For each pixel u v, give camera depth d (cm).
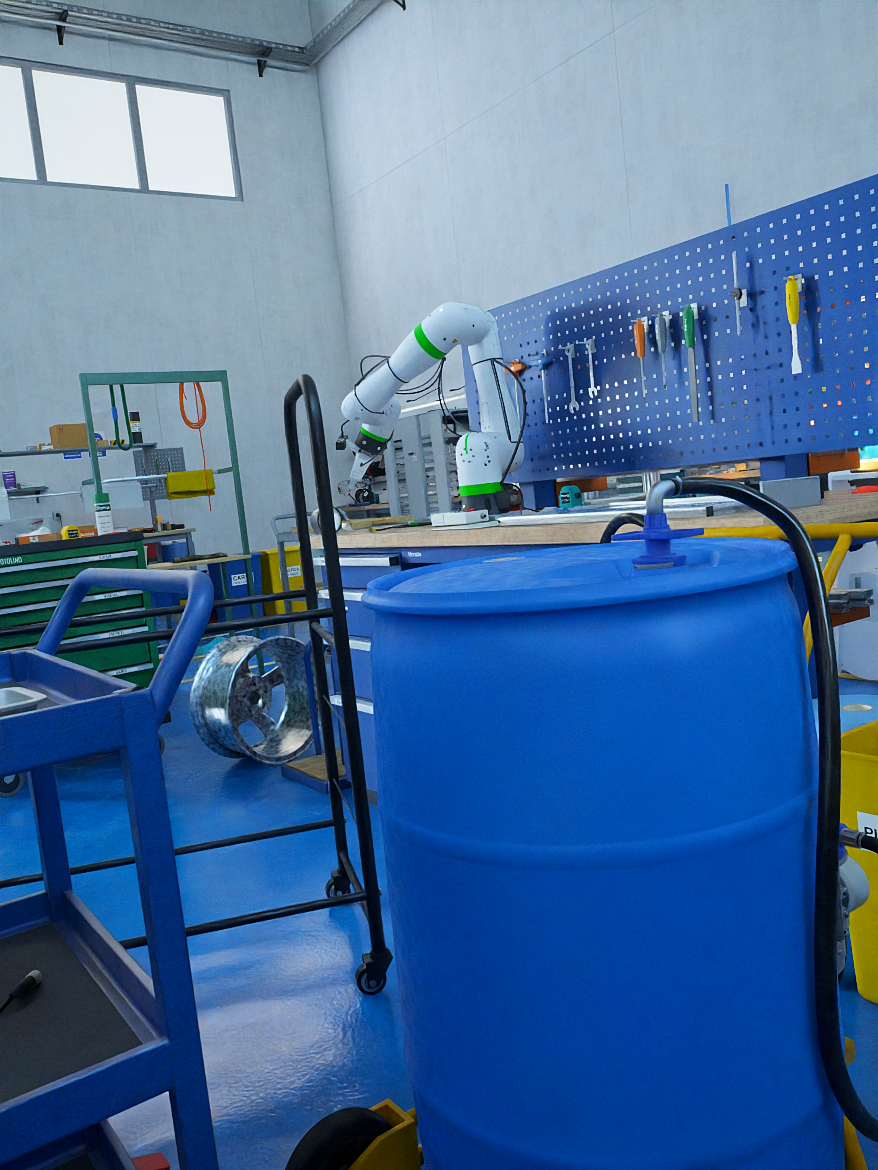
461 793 97.0
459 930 99.5
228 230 1105.1
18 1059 95.5
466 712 95.8
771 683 96.6
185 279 1077.9
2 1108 81.6
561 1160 96.3
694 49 722.7
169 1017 89.2
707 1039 93.9
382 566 286.2
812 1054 100.4
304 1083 169.8
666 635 91.6
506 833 94.5
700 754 92.2
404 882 106.8
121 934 239.4
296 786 348.5
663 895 92.1
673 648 91.5
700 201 738.0
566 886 92.9
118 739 86.2
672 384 271.3
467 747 96.0
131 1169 121.4
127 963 105.9
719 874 93.1
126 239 1040.3
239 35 1075.9
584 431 302.7
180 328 1075.9
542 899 93.8
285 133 1142.4
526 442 326.3
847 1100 100.4
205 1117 91.4
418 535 260.6
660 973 92.7
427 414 532.4
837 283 226.7
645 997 92.9
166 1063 89.3
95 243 1022.1
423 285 1047.0
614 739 91.2
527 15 859.7
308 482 1169.4
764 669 96.0
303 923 234.4
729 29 696.1
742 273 247.4
